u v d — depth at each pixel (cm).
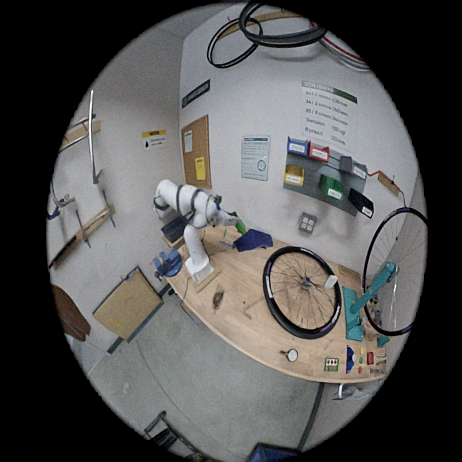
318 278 56.3
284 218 77.9
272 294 49.3
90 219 30.5
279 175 66.2
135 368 38.6
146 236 95.2
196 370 65.8
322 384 34.2
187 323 105.9
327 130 34.4
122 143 41.9
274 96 40.6
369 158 22.2
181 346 82.9
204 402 39.6
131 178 63.8
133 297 77.9
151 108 50.1
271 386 53.7
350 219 46.3
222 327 40.2
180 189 35.6
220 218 47.4
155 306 110.0
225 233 93.4
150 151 72.4
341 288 46.5
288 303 47.5
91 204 29.5
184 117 79.6
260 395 47.6
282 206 74.8
